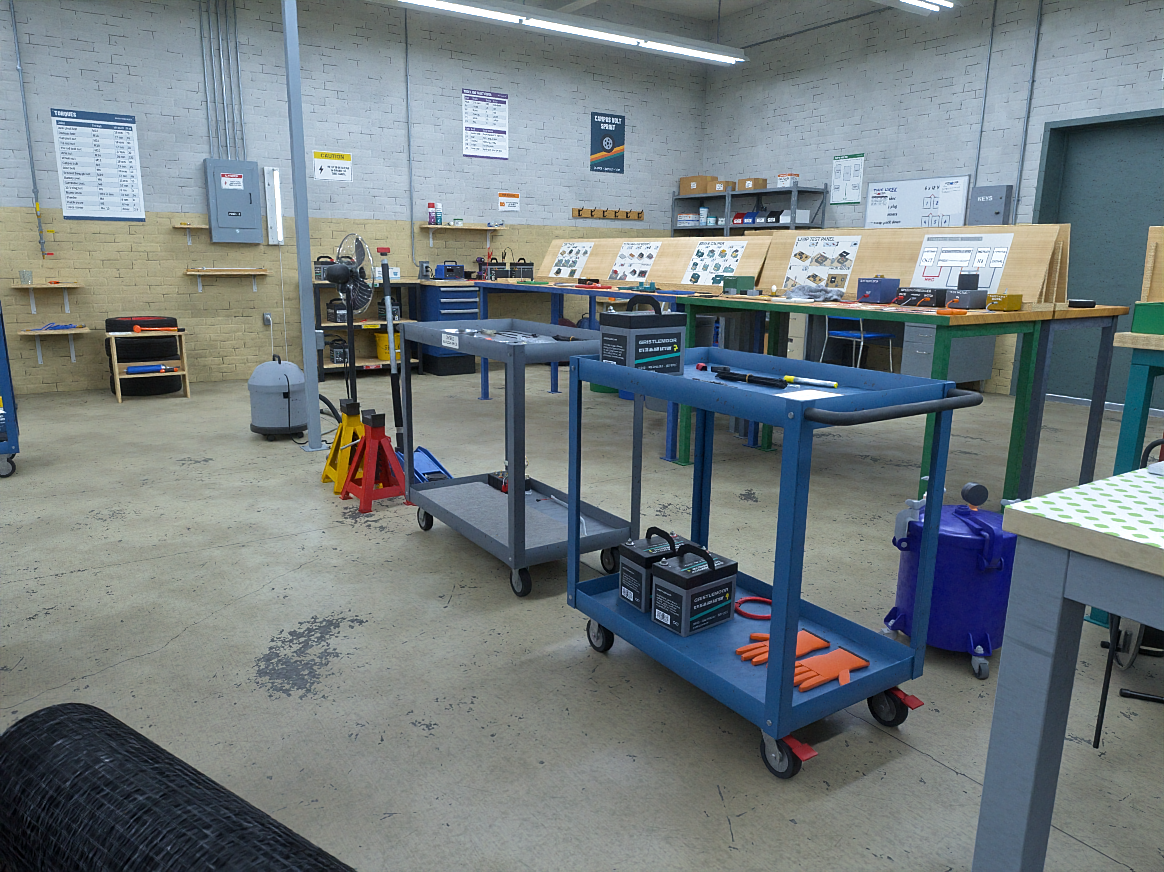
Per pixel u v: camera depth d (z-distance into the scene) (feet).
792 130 27.741
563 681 7.121
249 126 22.509
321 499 12.264
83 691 6.863
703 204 31.665
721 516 11.700
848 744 6.251
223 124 22.148
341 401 12.874
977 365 22.306
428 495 10.603
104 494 12.377
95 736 4.751
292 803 5.504
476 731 6.360
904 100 24.187
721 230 31.062
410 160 25.082
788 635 5.412
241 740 6.204
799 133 27.511
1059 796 5.675
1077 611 2.486
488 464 14.424
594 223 29.282
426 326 10.564
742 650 6.656
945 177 23.333
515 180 27.249
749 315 16.231
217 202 22.038
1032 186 21.432
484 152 26.439
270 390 15.649
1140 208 20.216
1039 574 2.465
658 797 5.611
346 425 12.713
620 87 28.806
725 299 13.127
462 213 26.435
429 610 8.502
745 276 14.359
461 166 26.113
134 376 19.809
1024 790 2.581
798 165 27.695
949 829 5.332
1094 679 7.269
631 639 6.892
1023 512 2.455
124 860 3.960
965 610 7.273
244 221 22.498
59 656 7.446
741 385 6.673
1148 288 12.002
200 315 22.731
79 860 4.042
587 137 28.454
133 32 20.638
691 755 6.088
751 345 16.380
